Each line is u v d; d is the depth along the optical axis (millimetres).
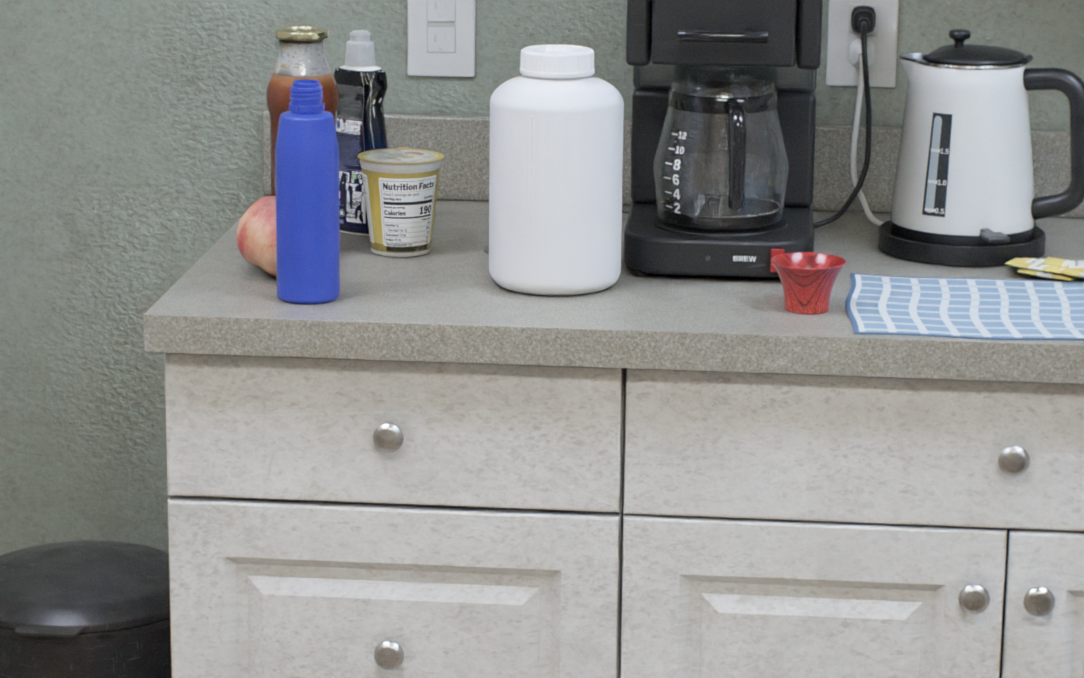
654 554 2852
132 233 3460
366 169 3068
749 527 2835
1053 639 2833
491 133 2910
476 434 2839
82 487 3547
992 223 3063
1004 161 3059
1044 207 3092
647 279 2991
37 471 3547
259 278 2978
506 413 2831
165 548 3556
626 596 2865
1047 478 2793
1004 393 2776
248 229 2959
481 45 3362
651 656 2878
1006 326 2799
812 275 2822
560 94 2860
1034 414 2779
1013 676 2846
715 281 2984
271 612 2908
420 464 2853
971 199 3057
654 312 2846
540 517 2854
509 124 2875
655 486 2834
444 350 2795
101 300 3485
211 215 3445
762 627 2860
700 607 2869
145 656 3236
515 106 2867
